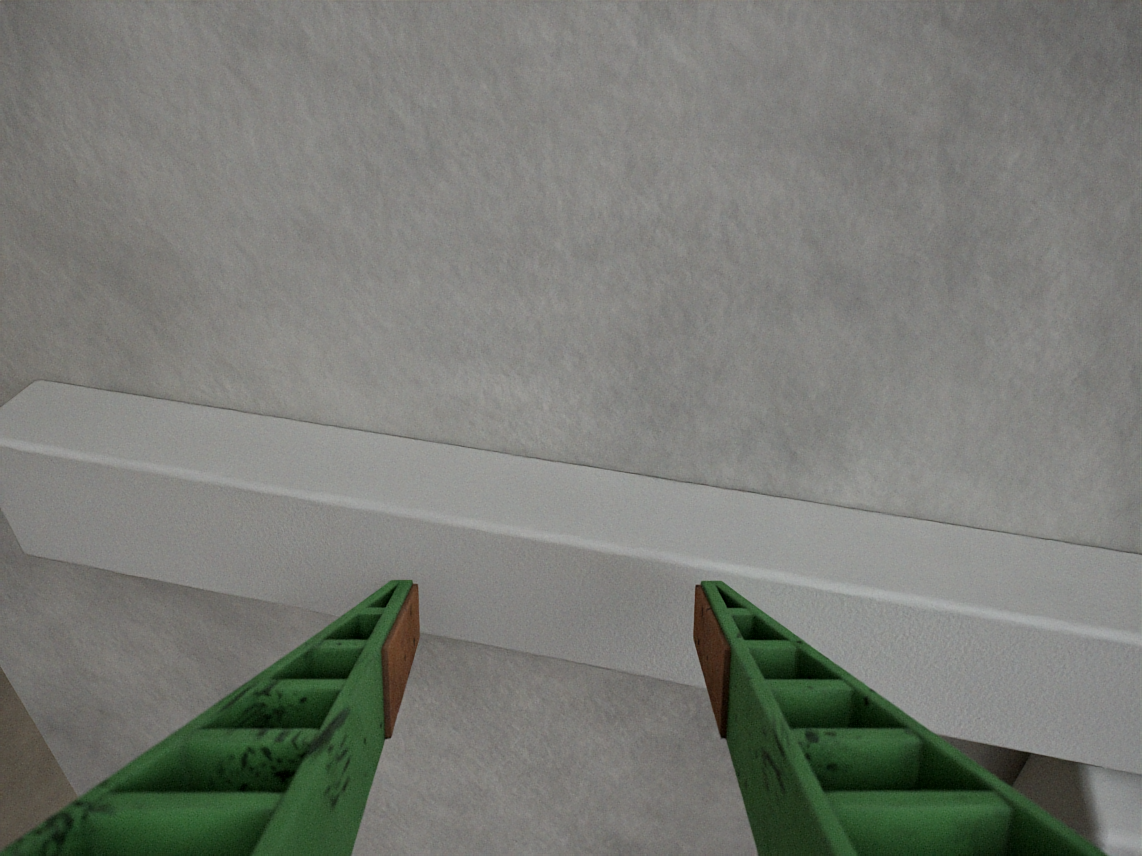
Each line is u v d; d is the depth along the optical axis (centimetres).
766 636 13.9
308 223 17.2
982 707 17.4
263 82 15.7
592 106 14.6
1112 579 16.7
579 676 23.8
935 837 9.1
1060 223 14.1
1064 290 14.7
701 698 23.2
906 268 15.1
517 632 19.3
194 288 18.8
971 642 16.5
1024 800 9.1
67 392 21.0
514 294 17.1
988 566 16.9
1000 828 9.1
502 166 15.6
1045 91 13.0
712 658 14.1
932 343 15.8
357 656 12.9
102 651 28.7
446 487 18.5
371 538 18.6
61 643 29.0
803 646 13.0
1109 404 15.7
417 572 18.9
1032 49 12.7
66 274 19.4
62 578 26.7
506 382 18.5
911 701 17.8
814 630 17.2
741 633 14.4
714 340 16.7
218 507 19.1
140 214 18.0
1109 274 14.4
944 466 17.3
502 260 16.7
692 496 18.4
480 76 14.8
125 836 9.0
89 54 16.1
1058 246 14.3
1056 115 13.2
